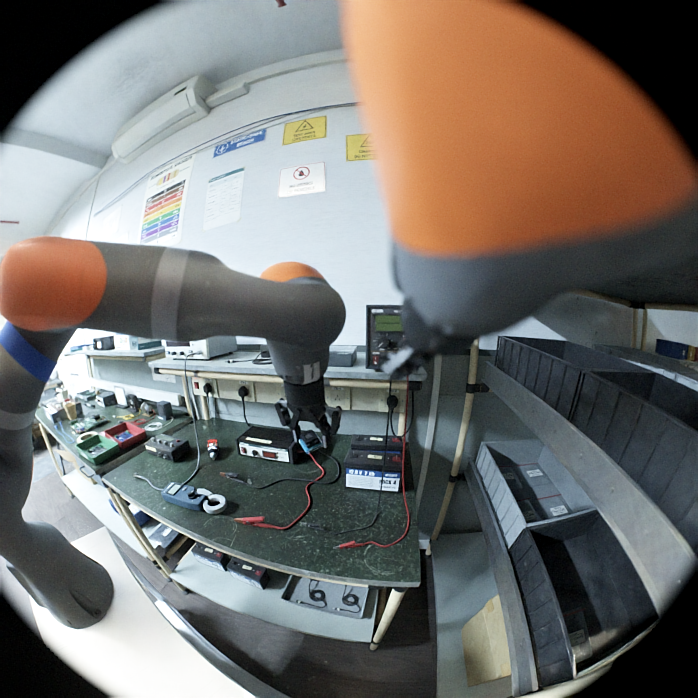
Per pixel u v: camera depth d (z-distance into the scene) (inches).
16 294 3.37
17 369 5.02
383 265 31.09
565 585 9.05
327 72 23.50
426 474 35.98
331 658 16.66
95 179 37.66
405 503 19.66
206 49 13.78
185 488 19.50
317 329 12.54
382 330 21.38
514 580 11.92
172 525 15.87
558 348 24.57
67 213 44.55
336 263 32.21
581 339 26.64
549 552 13.49
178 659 5.07
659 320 20.23
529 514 18.56
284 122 28.01
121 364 45.92
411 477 24.87
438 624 18.00
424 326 6.41
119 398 40.92
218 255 35.23
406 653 16.69
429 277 3.83
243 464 27.08
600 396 9.63
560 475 21.78
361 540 16.40
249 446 28.13
